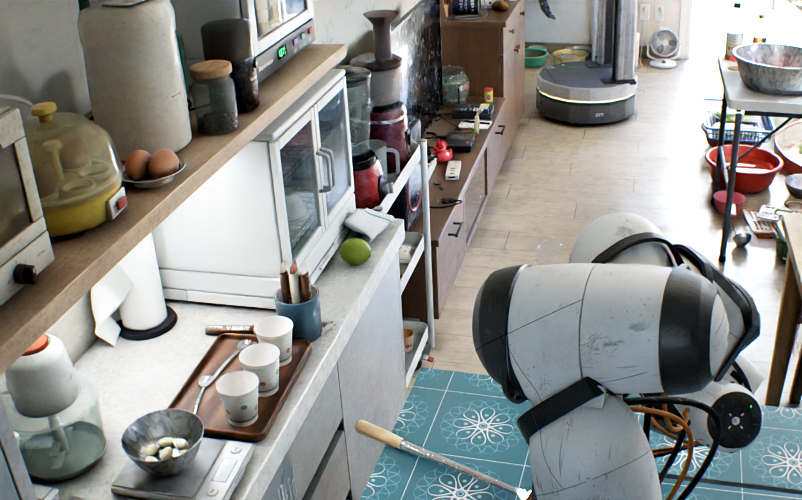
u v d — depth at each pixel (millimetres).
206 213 1815
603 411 721
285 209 1784
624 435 711
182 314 1903
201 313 1903
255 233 1809
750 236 3869
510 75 4710
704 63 6483
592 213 4271
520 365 749
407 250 2893
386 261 2130
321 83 1977
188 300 1934
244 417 1534
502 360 755
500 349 753
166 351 1777
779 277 3651
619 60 5202
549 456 718
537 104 5534
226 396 1506
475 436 1717
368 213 2219
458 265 3555
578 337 717
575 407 722
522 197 4467
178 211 1830
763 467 1587
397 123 2625
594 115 5254
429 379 1890
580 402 721
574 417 721
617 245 794
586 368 723
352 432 2025
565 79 5361
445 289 3333
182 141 1495
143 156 1365
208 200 1799
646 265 754
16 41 1495
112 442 1524
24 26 1512
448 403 1814
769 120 4806
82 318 1773
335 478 1922
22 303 1061
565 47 6768
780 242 3742
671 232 4059
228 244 1838
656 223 4147
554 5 6646
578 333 717
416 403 1818
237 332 1813
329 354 1761
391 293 2278
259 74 1768
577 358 722
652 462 750
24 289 1092
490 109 4203
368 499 1574
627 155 4910
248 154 1728
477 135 3988
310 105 1872
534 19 6733
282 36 1866
